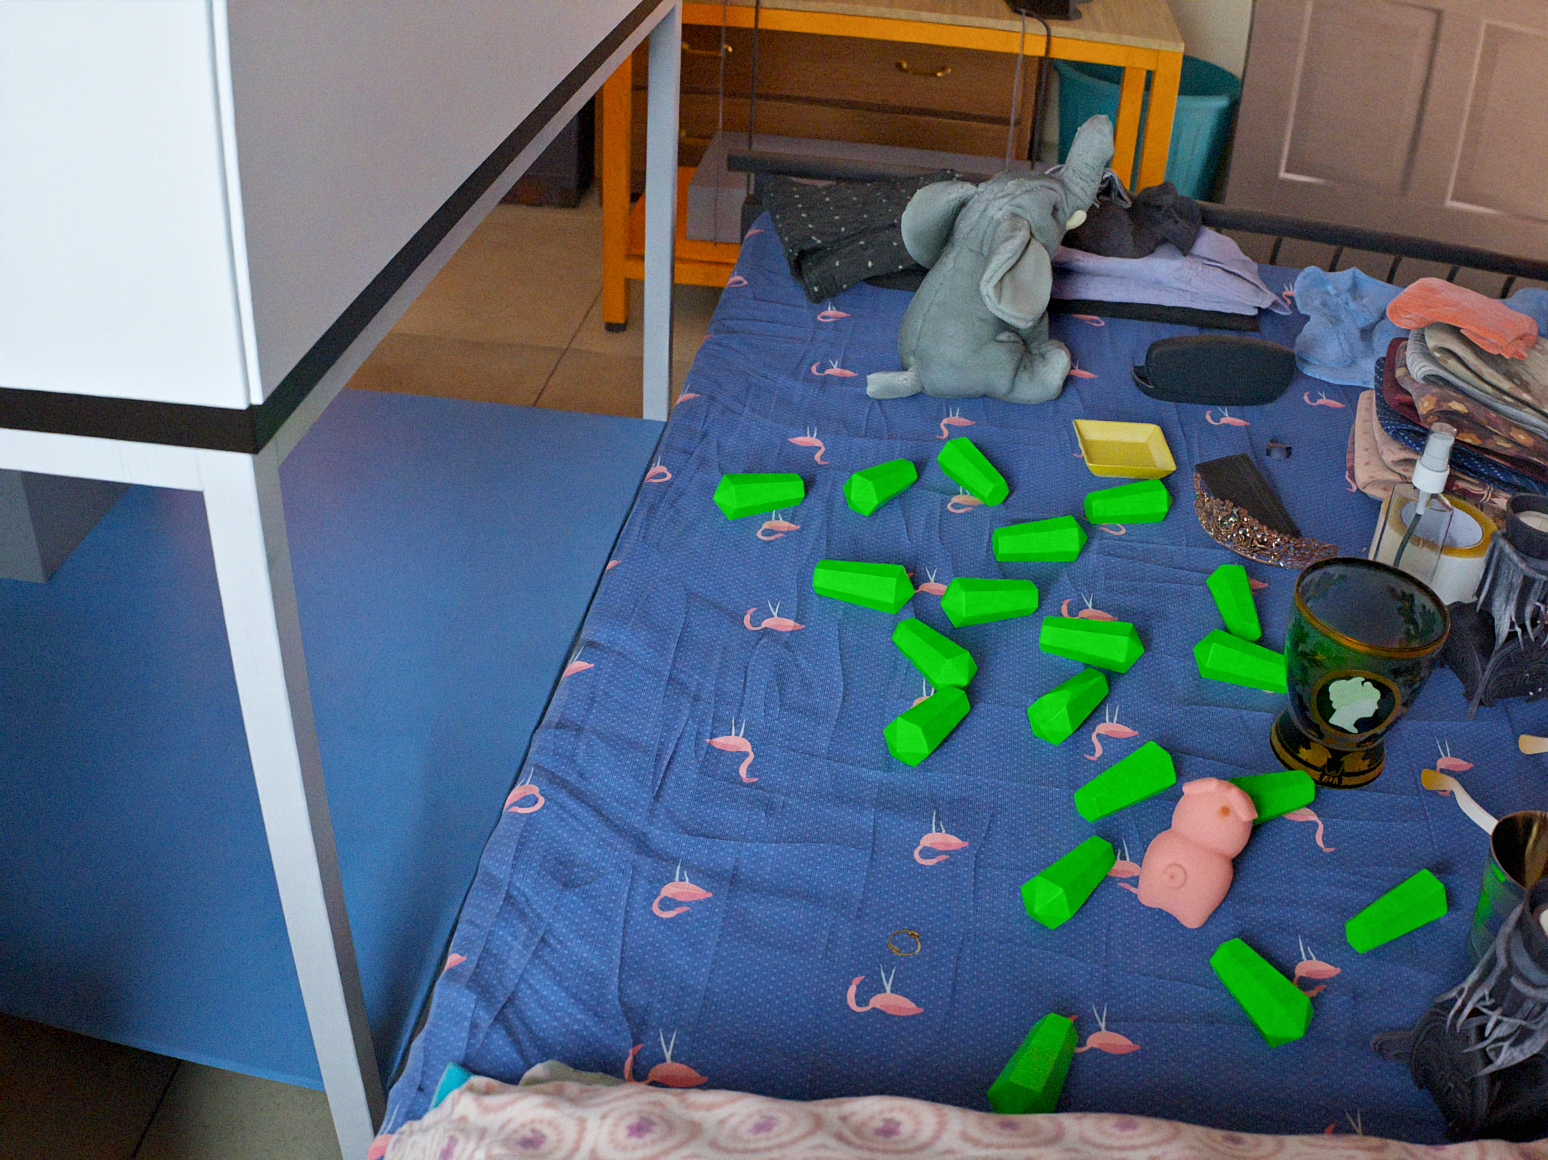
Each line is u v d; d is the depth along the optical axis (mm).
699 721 1116
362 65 791
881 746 1107
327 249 788
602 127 3069
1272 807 1040
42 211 685
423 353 2594
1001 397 1533
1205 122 2946
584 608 1625
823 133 3017
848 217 1785
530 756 1090
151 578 1628
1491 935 917
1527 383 1429
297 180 736
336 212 792
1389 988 931
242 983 1182
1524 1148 690
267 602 817
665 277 1855
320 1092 1368
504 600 1629
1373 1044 881
